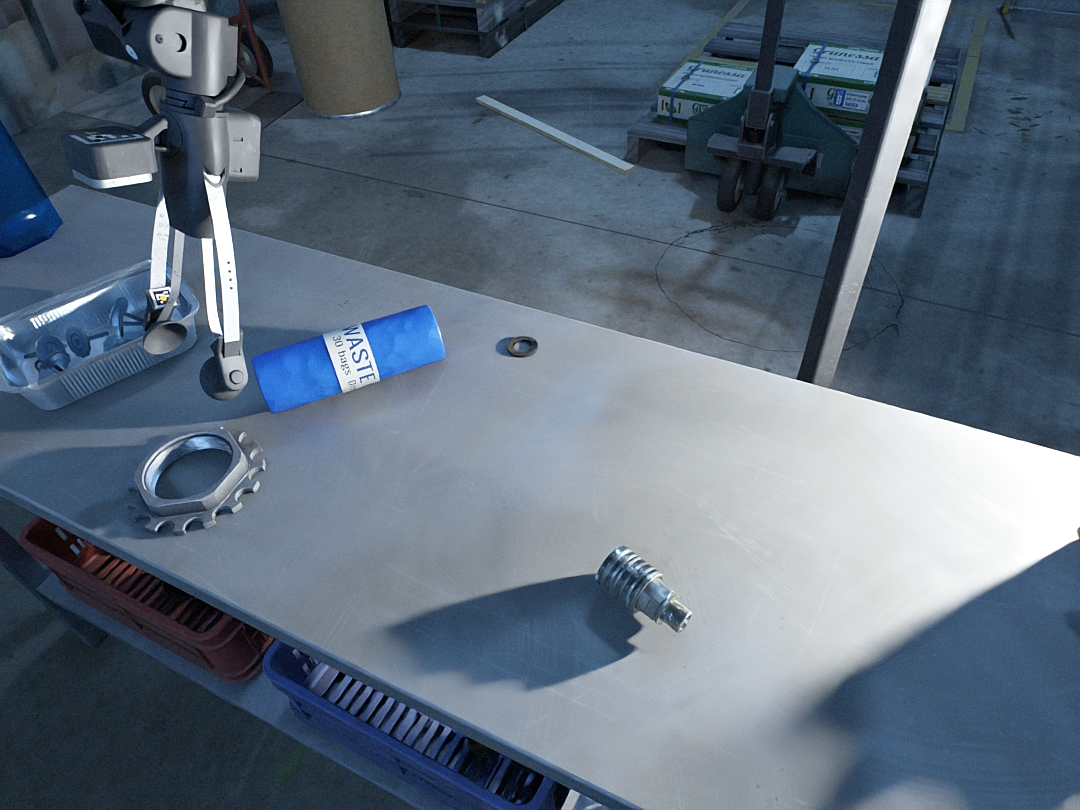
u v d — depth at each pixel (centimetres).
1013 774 49.1
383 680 55.9
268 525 66.6
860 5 373.4
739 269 216.7
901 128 79.7
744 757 50.7
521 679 55.4
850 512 64.7
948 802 48.1
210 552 64.8
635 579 56.8
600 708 53.6
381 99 304.6
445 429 74.0
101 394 80.1
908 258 216.9
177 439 71.7
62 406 78.7
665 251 225.0
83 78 327.6
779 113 223.7
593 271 219.3
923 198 240.0
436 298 89.6
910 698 53.0
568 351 81.6
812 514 64.8
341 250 233.6
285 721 106.5
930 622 57.1
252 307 90.0
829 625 57.3
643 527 64.6
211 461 72.4
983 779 49.0
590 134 283.1
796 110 220.1
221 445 72.5
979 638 56.0
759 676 54.7
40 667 137.6
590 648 56.9
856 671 54.6
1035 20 347.5
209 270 60.1
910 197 229.8
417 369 80.6
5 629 143.5
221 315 89.2
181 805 119.4
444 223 242.2
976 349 187.8
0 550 116.5
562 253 226.7
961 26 347.2
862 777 49.4
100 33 53.4
